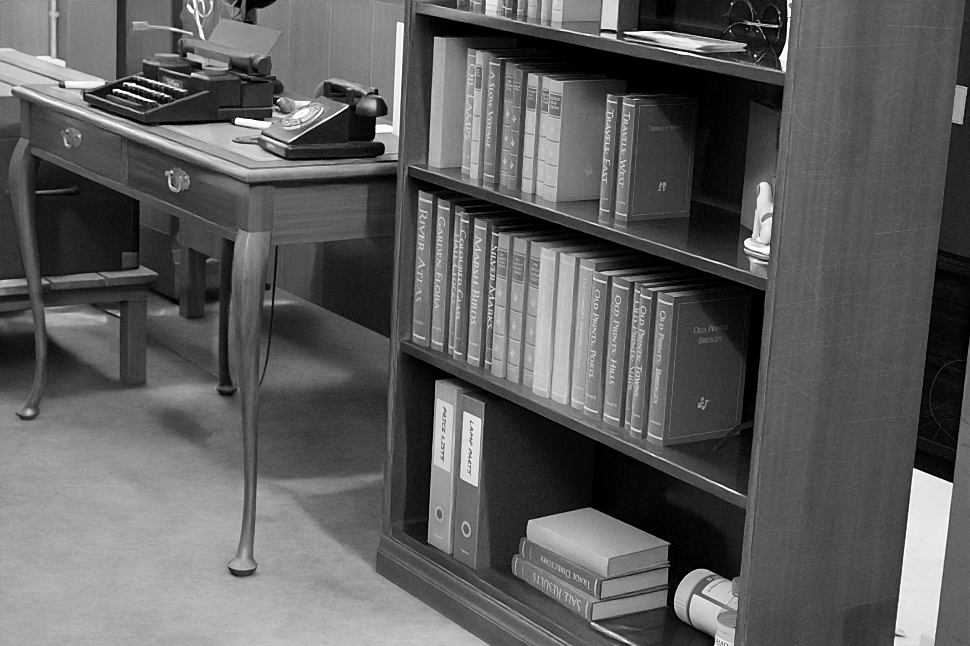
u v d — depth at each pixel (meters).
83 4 5.598
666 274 3.156
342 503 4.082
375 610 3.538
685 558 3.427
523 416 3.458
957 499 2.949
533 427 3.477
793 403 2.799
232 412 4.662
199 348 5.202
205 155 3.608
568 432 3.526
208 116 3.928
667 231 3.041
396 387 3.609
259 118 4.002
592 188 3.266
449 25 3.494
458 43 3.454
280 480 4.203
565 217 3.134
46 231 4.652
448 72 3.457
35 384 4.495
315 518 3.986
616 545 3.335
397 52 3.894
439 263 3.498
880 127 2.769
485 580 3.434
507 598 3.373
